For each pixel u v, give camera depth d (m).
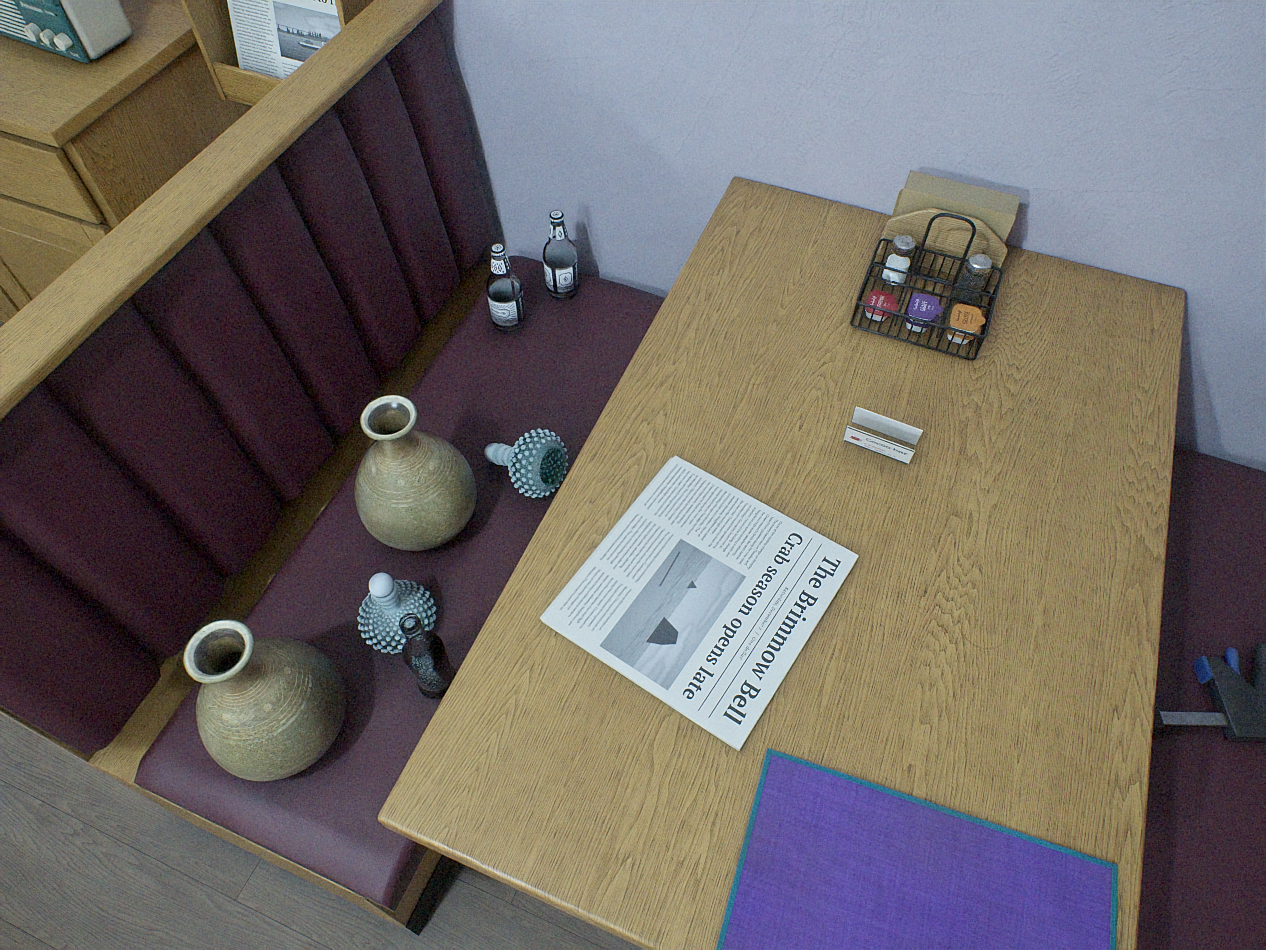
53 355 0.971
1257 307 1.336
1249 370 1.423
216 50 1.635
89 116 1.506
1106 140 1.233
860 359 1.268
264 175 1.212
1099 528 1.104
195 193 1.125
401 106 1.434
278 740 1.104
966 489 1.138
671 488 1.131
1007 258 1.391
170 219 1.095
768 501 1.128
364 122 1.364
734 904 0.854
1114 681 0.988
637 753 0.942
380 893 1.149
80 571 1.094
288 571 1.405
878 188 1.432
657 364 1.263
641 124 1.515
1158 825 1.184
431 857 1.442
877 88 1.304
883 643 1.015
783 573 1.060
